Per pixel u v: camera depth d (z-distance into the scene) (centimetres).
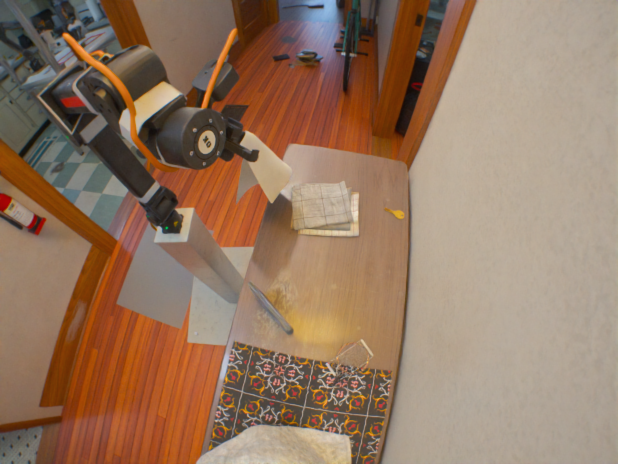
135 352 116.8
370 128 187.1
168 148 21.6
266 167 46.1
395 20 105.1
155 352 117.5
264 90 213.1
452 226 38.5
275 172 48.6
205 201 158.8
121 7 90.8
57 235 98.9
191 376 113.0
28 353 80.2
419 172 61.0
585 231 12.5
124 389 106.9
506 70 22.7
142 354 116.6
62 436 89.0
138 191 45.9
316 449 37.1
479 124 31.0
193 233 66.8
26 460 78.0
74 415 96.0
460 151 37.7
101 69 15.5
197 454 94.5
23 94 175.5
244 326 48.9
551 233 16.3
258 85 217.8
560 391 11.5
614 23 8.1
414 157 66.6
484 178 29.5
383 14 191.6
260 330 48.5
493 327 22.6
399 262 54.3
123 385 107.9
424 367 37.3
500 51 23.4
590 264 11.7
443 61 40.9
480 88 30.0
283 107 199.8
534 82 17.9
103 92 17.0
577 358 11.0
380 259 54.7
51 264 96.4
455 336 30.4
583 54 11.2
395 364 45.0
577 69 12.1
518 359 17.2
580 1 10.2
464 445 19.8
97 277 131.2
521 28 18.3
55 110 25.9
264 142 180.8
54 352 96.5
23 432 85.5
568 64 13.0
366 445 38.0
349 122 190.1
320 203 59.5
